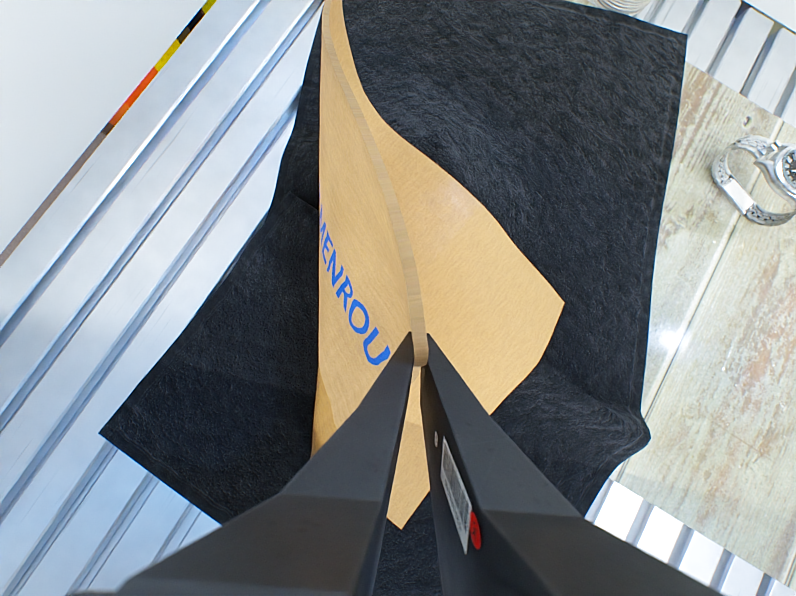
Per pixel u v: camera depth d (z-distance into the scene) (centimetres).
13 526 22.5
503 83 28.4
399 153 23.3
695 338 27.4
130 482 23.3
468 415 7.1
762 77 30.9
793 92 31.1
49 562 22.4
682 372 27.0
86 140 25.3
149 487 24.4
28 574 23.3
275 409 24.2
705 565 25.5
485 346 23.5
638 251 27.5
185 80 26.9
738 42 31.1
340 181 13.6
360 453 6.0
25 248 24.5
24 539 22.4
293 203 24.4
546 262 26.8
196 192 25.9
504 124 27.9
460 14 28.9
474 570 5.5
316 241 24.1
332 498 5.2
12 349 23.7
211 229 26.9
